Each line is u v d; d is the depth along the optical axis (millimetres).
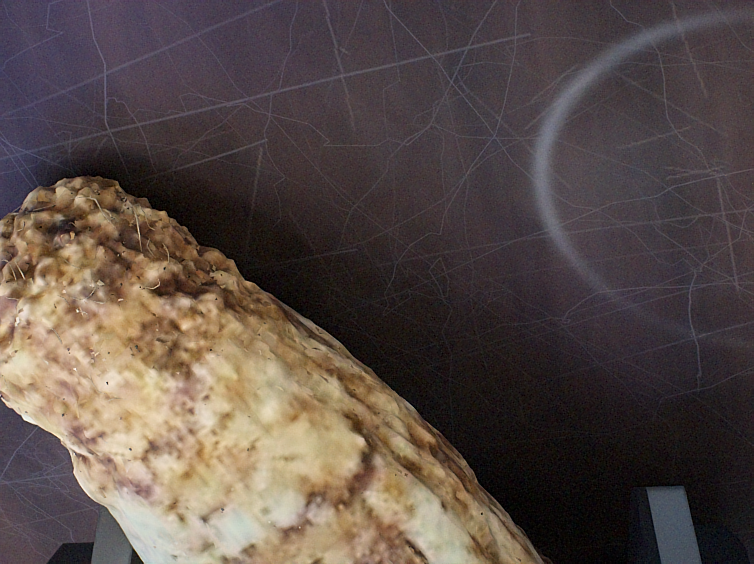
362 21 249
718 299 272
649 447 296
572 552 316
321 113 260
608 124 254
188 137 267
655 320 277
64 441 267
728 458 294
